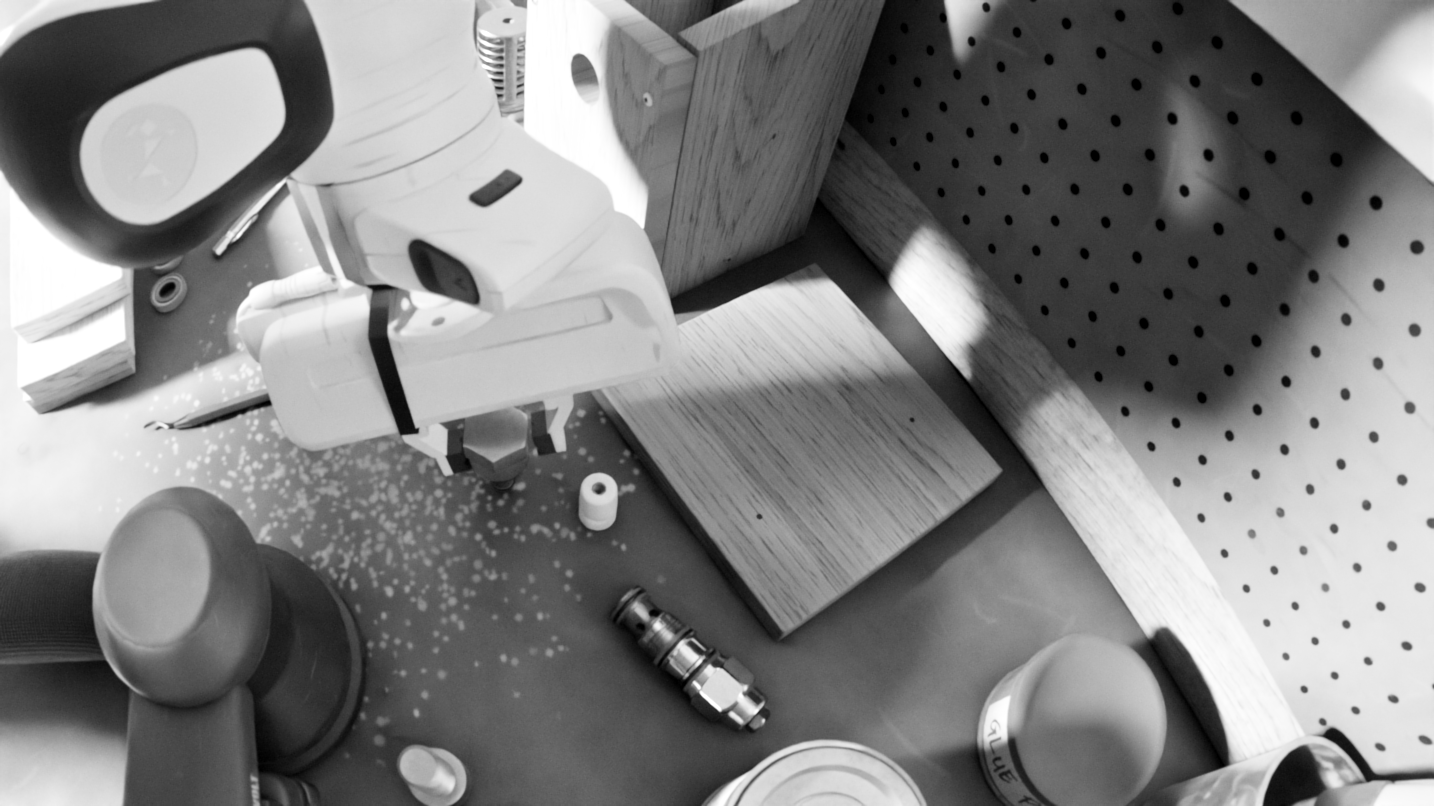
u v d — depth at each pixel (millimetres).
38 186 169
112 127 168
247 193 216
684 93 384
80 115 160
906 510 462
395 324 326
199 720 248
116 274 402
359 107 236
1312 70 224
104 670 330
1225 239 325
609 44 388
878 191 549
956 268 511
